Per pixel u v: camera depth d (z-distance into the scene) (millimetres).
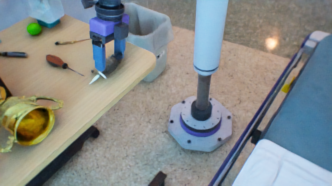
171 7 2494
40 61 783
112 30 649
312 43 1243
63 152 1414
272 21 2284
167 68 1937
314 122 776
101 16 631
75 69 755
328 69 919
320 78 893
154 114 1660
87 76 734
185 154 1467
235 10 2421
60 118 640
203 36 1077
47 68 762
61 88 706
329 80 885
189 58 2002
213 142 1457
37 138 596
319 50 1005
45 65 771
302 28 2202
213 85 1807
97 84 712
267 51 2023
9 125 544
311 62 963
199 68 1207
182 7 2487
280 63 1929
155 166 1426
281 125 775
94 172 1416
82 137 1473
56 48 822
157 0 2589
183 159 1448
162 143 1519
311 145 726
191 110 1475
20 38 864
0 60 793
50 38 858
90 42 836
